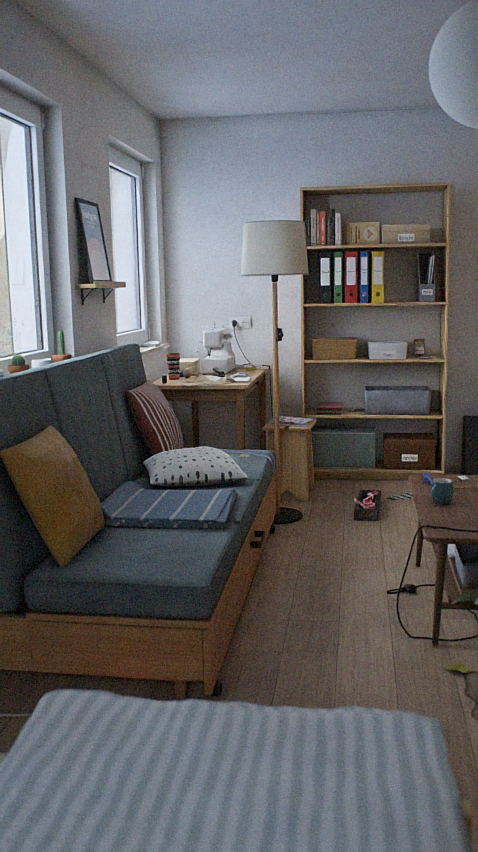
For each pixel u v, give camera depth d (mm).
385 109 4863
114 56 3661
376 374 5145
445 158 4861
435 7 3074
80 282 3654
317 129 4948
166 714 1182
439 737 1116
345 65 3896
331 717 1166
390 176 4932
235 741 1108
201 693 2408
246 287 5201
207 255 5202
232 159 5063
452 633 2783
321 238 4808
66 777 1018
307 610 3016
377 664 2568
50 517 2349
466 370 5078
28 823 925
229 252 5176
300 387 5267
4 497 2334
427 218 4917
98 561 2393
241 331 5260
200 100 4580
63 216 3469
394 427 5190
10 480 2388
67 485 2442
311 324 5152
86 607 2264
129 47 3529
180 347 5344
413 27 3318
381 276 4748
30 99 3263
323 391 5220
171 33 3347
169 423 3738
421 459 4934
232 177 5084
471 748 2080
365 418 5209
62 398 2902
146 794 990
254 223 3865
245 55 3697
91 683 2481
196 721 1146
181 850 885
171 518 2714
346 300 4807
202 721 1146
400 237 4724
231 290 5220
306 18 3190
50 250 3507
